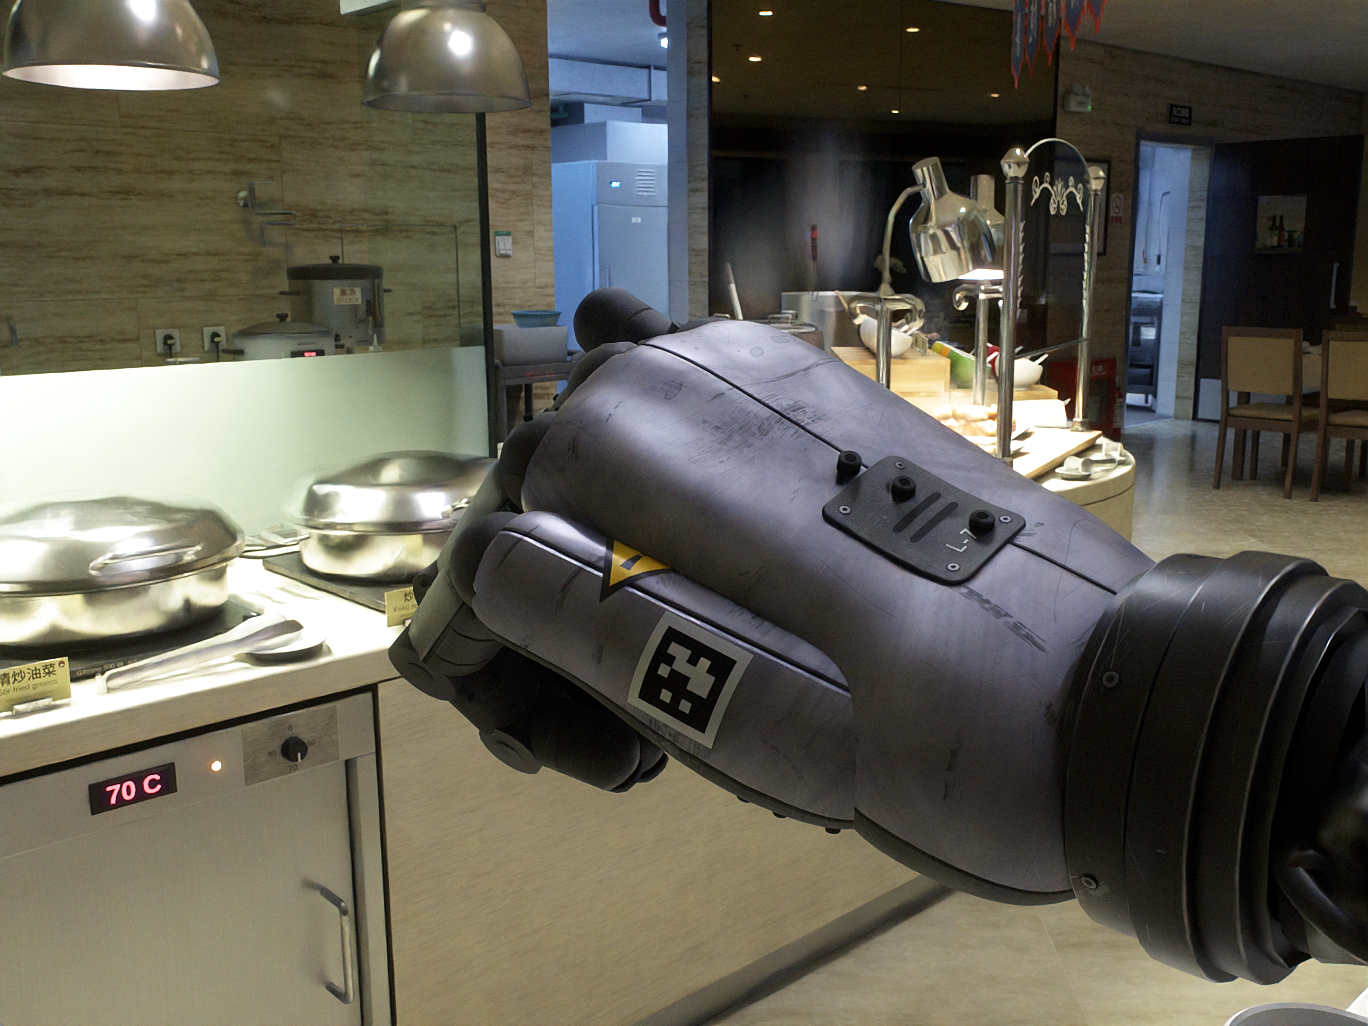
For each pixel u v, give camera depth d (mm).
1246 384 7306
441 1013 1908
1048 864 274
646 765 405
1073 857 271
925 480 329
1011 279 2736
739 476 325
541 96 5888
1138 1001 2413
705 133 6600
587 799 2042
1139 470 8154
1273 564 270
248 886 1705
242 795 1681
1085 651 276
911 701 280
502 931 1964
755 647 297
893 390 3905
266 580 2114
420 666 378
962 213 2885
